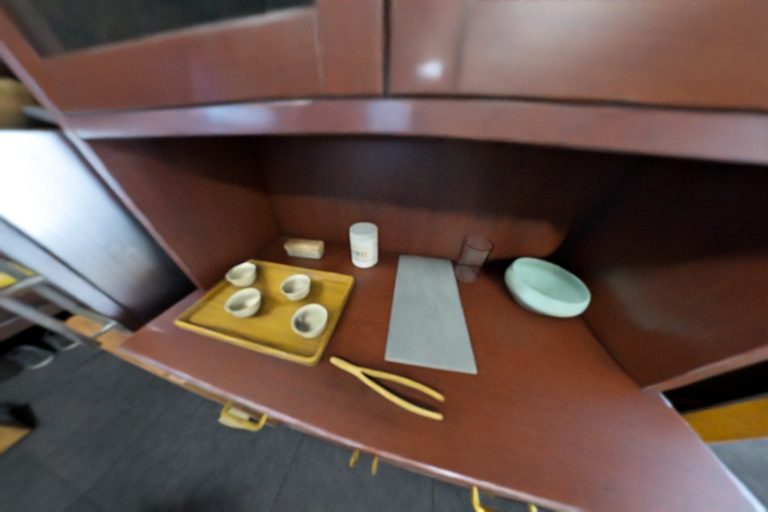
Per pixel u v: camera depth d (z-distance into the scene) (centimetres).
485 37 9.0
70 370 90.0
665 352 22.4
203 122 15.5
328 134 38.5
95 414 76.1
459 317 34.4
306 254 49.4
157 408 79.9
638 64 8.2
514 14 8.3
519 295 34.2
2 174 19.0
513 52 9.1
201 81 13.3
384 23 9.7
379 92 11.5
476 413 22.3
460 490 63.9
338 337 31.0
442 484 65.2
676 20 7.2
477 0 8.3
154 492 59.6
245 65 12.1
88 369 91.2
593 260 34.8
